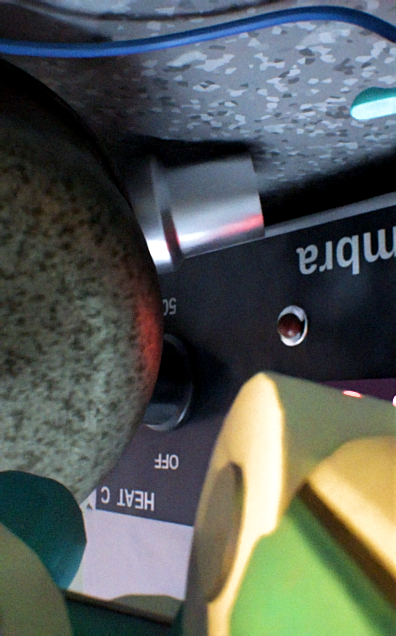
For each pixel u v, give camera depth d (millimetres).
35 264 118
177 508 224
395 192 180
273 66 141
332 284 187
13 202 112
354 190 216
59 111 145
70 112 146
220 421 214
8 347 122
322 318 189
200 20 125
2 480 106
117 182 158
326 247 190
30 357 125
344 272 185
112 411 138
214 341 220
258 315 207
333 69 142
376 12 122
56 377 129
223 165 177
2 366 123
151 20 125
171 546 225
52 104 144
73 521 105
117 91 153
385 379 171
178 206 174
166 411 222
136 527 240
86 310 126
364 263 180
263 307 205
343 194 220
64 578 104
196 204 174
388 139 177
